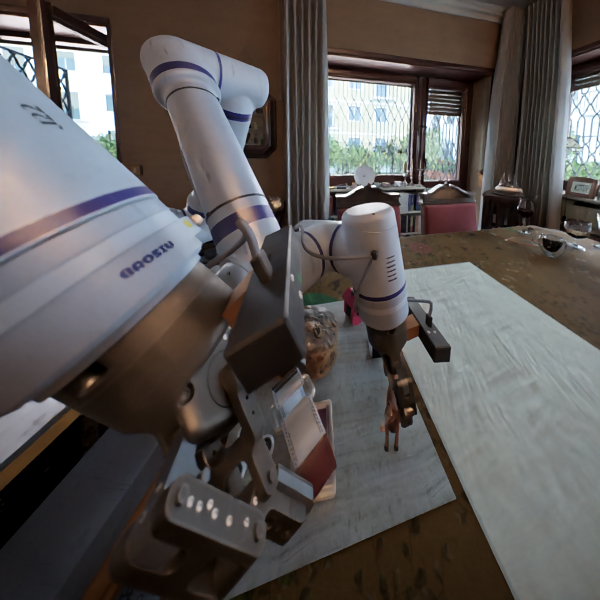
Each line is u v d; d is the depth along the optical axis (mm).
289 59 1712
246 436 114
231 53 1703
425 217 1326
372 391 401
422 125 2389
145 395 97
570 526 259
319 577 226
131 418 96
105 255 94
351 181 2285
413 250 980
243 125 636
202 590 82
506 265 861
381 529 254
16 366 75
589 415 369
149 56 417
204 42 1652
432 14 2079
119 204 107
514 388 410
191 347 110
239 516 91
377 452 320
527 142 2166
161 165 1661
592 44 1720
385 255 305
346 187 2127
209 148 342
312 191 1942
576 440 337
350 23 1901
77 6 1458
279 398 160
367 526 256
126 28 1531
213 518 84
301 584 222
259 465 110
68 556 446
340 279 750
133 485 549
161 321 105
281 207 1688
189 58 436
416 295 672
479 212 2468
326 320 471
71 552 450
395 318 310
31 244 80
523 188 2210
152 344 101
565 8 1810
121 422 95
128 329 96
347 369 440
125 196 113
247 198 318
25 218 82
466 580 225
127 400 94
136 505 558
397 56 2011
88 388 91
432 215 1319
